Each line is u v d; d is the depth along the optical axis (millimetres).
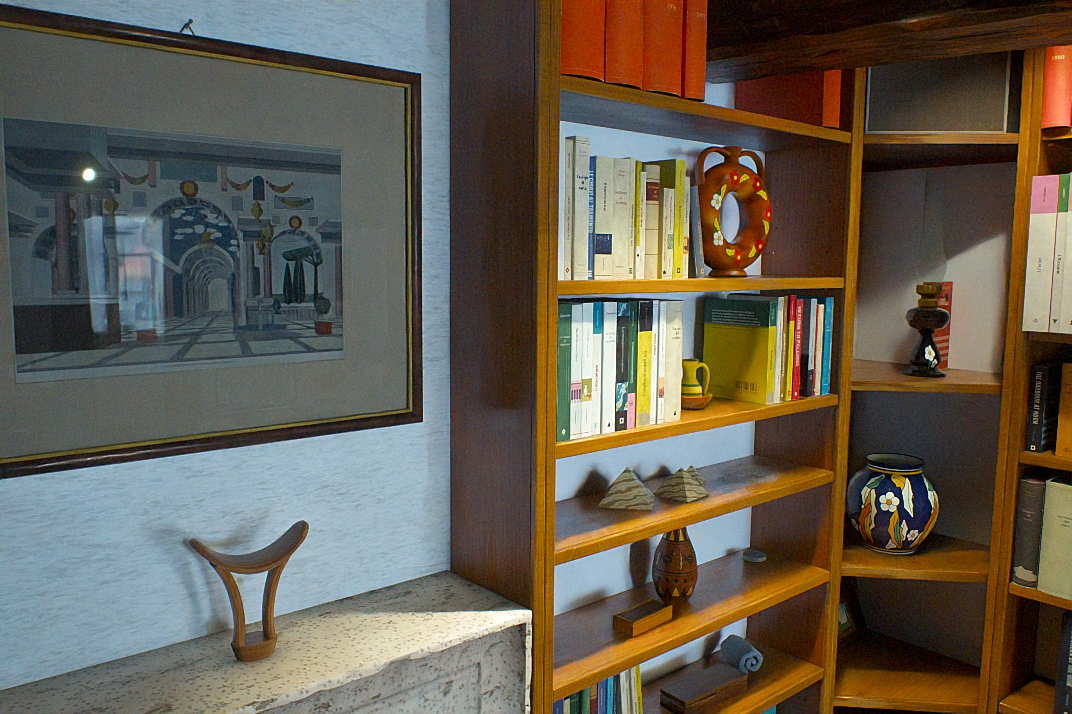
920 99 1683
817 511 1767
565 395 1243
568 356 1240
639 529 1353
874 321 2085
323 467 1210
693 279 1383
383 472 1275
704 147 1674
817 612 1782
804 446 1781
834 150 1684
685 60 1314
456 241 1299
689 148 1645
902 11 1188
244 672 1025
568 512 1435
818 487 1762
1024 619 1784
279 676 1012
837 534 1751
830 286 1653
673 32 1276
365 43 1191
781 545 1839
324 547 1222
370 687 1084
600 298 1406
